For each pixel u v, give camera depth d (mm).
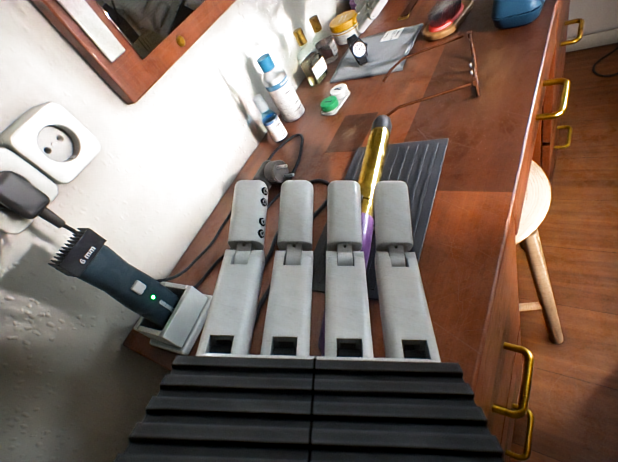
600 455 774
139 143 500
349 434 71
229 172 635
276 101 646
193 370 90
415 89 566
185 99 551
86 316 465
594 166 1181
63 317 444
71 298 449
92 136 413
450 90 471
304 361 91
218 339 116
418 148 476
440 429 74
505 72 497
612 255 996
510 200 372
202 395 83
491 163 412
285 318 118
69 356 454
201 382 84
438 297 342
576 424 818
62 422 455
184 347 430
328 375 88
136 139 496
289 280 129
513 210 370
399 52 650
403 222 143
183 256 565
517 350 453
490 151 423
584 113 1326
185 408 77
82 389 470
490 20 592
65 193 433
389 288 126
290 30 728
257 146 676
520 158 399
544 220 1142
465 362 298
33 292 417
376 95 605
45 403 438
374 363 90
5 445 411
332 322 116
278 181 550
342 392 82
